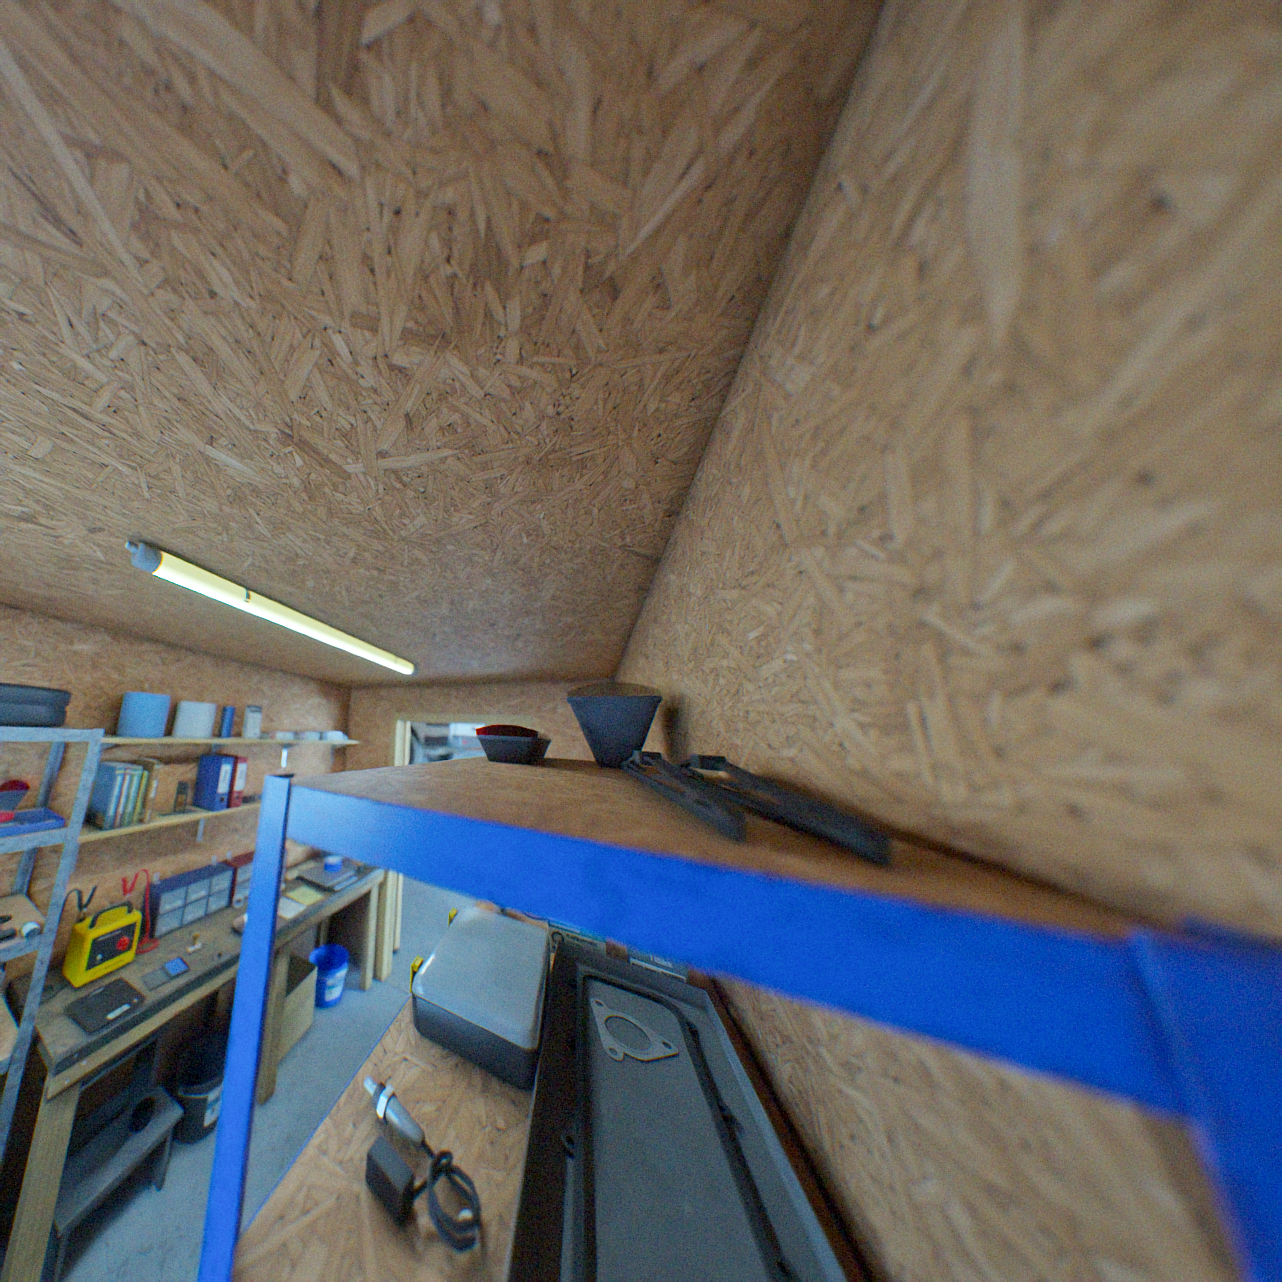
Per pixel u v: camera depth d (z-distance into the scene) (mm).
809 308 260
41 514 723
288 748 2513
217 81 224
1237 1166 85
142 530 763
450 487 578
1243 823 99
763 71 211
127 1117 1365
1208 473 101
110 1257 1157
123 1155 1246
